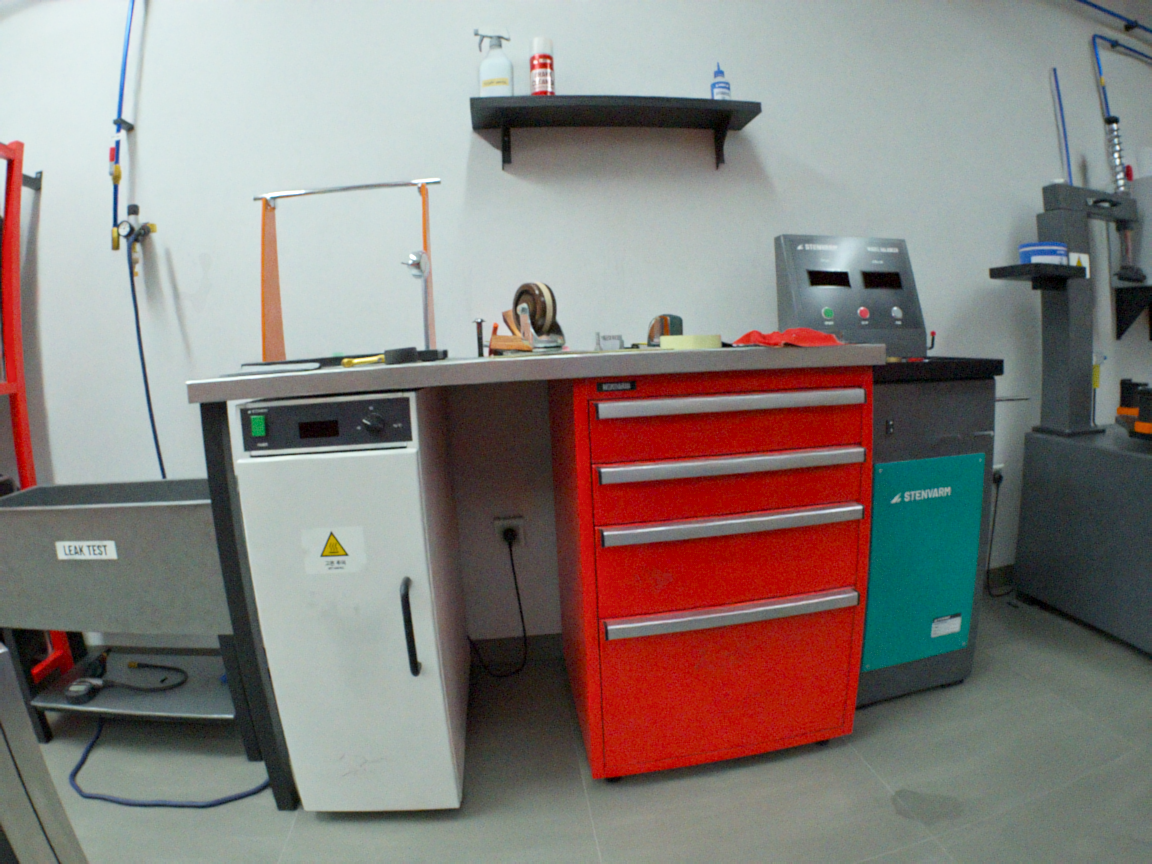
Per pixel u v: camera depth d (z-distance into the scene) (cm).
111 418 161.6
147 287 159.0
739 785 121.4
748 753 125.7
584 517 115.1
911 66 178.8
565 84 167.4
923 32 178.0
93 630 121.8
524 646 184.0
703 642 121.0
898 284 164.5
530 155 168.7
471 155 166.8
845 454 116.9
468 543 179.0
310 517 104.0
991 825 95.3
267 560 103.9
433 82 162.9
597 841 107.8
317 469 103.3
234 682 127.6
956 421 136.0
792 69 174.4
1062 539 169.9
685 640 120.4
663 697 121.4
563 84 167.3
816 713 126.6
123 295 158.2
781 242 163.6
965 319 190.7
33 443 158.6
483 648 182.6
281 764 112.5
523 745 141.3
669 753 123.2
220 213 159.6
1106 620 149.8
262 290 125.8
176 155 155.6
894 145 181.1
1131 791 91.2
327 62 158.2
